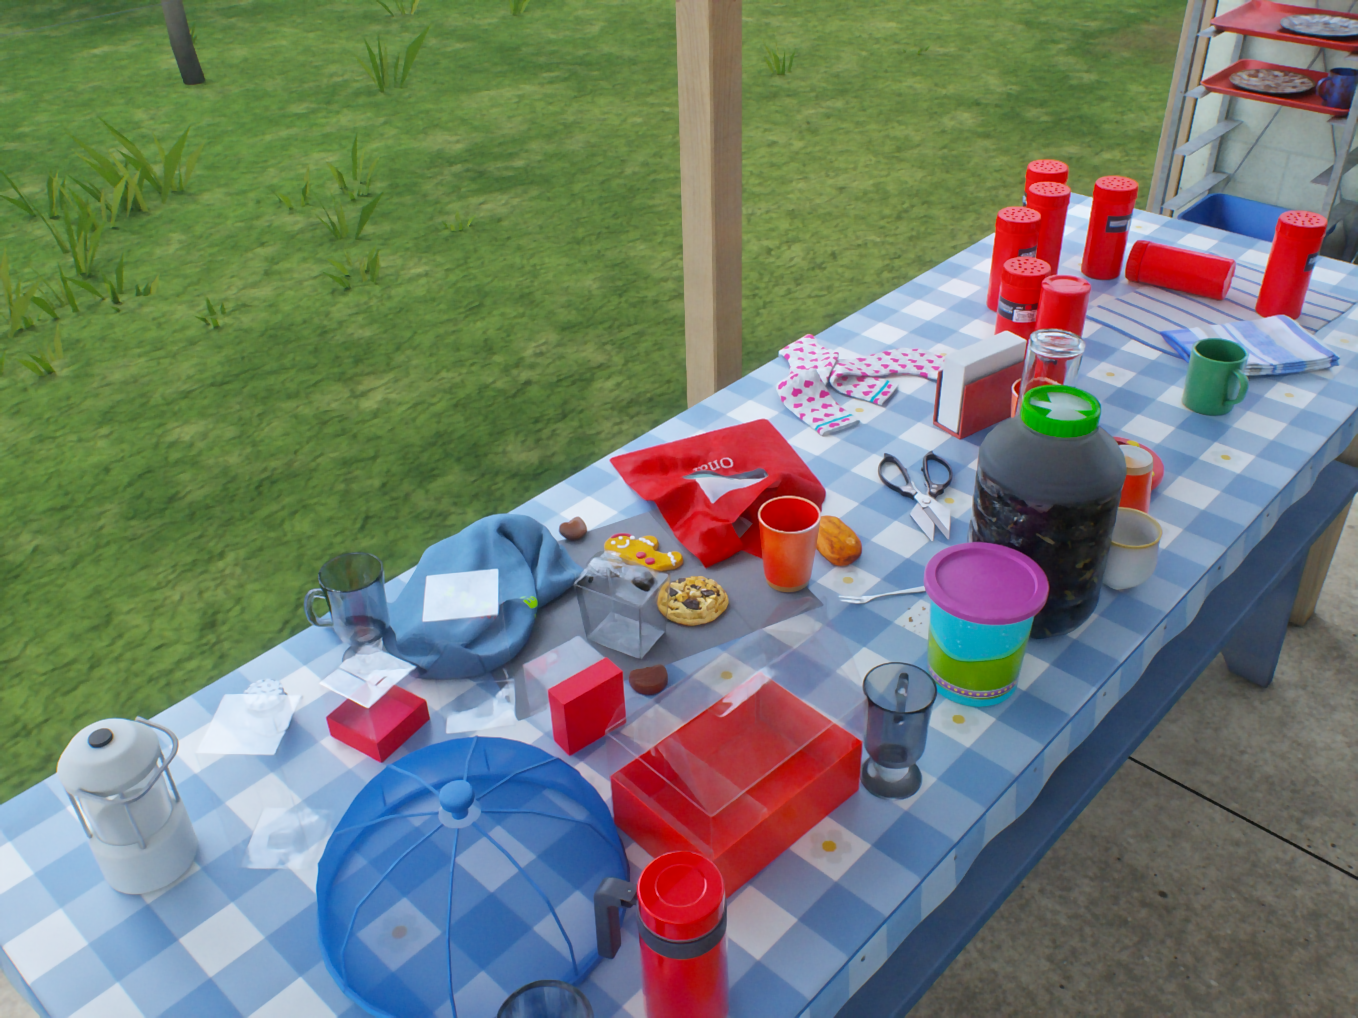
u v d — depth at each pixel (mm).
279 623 2768
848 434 1894
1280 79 3605
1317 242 2069
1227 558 1650
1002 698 1403
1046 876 2110
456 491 3180
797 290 4096
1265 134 3843
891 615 1542
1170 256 2226
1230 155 3946
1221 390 1877
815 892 1206
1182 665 1897
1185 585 1573
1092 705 1430
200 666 2658
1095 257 2293
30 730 2514
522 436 3391
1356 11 3522
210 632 2749
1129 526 1580
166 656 2688
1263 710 2416
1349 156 3577
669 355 3750
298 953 1167
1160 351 2079
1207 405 1897
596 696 1346
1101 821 2204
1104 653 1474
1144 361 2053
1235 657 2483
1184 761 2314
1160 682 1868
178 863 1230
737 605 1567
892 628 1522
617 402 3528
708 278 2481
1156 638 1532
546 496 1780
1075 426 1349
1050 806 1678
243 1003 1125
